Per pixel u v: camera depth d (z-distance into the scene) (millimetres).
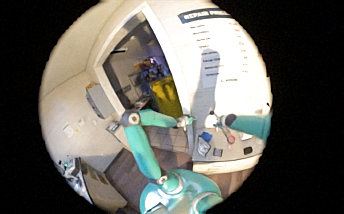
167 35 343
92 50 683
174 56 408
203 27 210
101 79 990
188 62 404
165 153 1406
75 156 701
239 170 296
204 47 294
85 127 1111
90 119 1245
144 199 220
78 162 599
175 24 271
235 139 342
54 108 497
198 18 179
